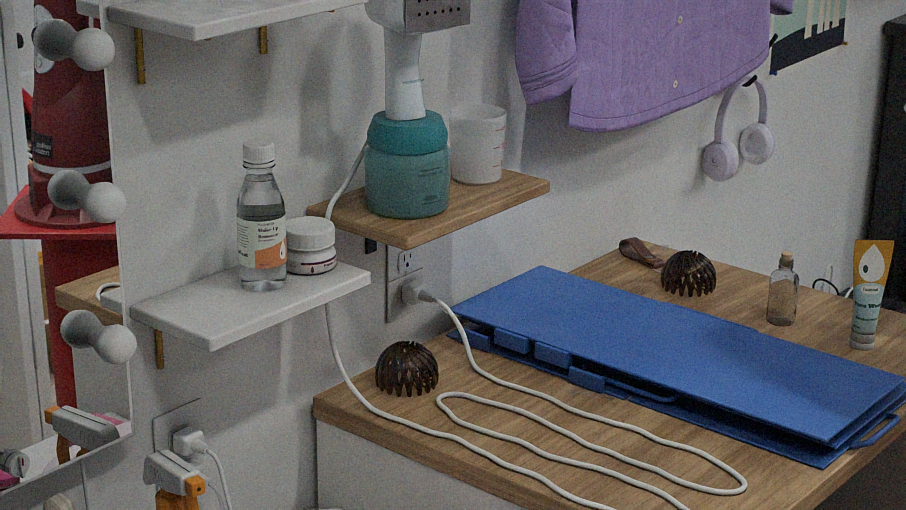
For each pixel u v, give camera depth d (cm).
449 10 163.7
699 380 179.6
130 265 157.5
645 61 210.1
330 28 172.1
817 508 224.8
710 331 192.8
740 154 258.3
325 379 186.8
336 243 182.1
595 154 222.4
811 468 168.3
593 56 198.7
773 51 258.1
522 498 164.9
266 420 180.2
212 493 175.9
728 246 263.3
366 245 186.0
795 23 261.9
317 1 150.9
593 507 159.4
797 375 181.2
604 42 200.0
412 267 193.9
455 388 185.7
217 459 165.3
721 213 258.2
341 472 184.4
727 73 228.9
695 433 175.6
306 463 188.0
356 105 178.8
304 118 172.4
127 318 159.0
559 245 220.9
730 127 253.1
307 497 189.8
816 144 281.1
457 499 172.2
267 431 180.8
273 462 183.0
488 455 169.1
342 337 187.4
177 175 159.5
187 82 157.4
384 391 184.7
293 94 170.1
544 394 183.1
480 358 193.8
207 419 172.2
